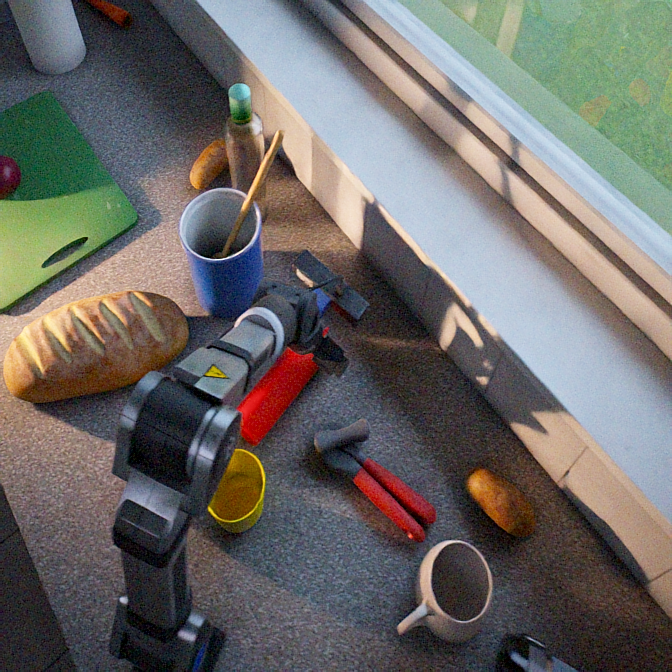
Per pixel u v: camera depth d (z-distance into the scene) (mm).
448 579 853
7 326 1024
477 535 893
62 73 1362
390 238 1034
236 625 813
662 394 851
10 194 1146
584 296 931
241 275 986
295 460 935
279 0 1283
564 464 900
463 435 973
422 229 981
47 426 938
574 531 905
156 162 1240
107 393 973
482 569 835
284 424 964
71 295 1063
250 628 812
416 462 945
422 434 970
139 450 562
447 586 848
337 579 850
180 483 558
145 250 1123
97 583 829
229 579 842
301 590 840
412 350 1049
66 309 962
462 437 971
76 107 1308
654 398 847
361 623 823
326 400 990
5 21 1445
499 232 987
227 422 556
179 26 1423
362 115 1113
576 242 936
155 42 1439
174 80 1373
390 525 893
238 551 861
